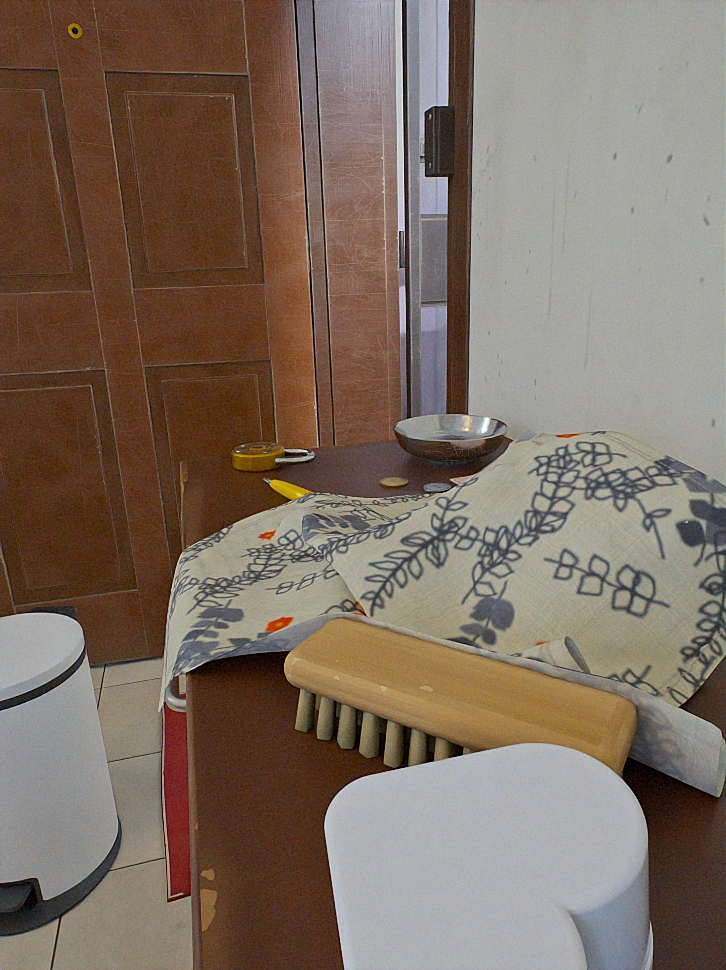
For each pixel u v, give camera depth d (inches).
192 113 59.17
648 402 19.86
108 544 68.78
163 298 62.97
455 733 9.17
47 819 44.04
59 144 57.82
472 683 9.70
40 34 55.06
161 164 59.79
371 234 66.91
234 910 8.01
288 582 15.92
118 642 72.04
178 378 65.68
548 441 14.79
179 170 60.25
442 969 5.07
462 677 9.85
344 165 64.41
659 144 18.29
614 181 20.27
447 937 5.27
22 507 65.81
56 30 55.21
